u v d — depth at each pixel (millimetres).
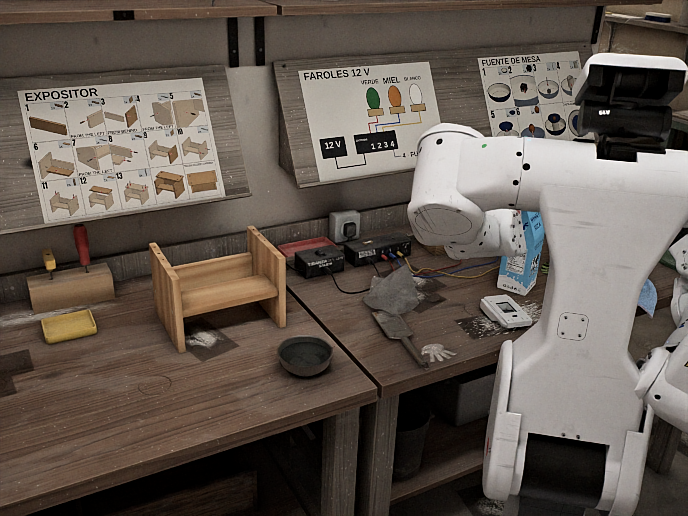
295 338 1492
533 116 2126
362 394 1397
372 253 1902
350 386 1411
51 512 1718
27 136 1490
